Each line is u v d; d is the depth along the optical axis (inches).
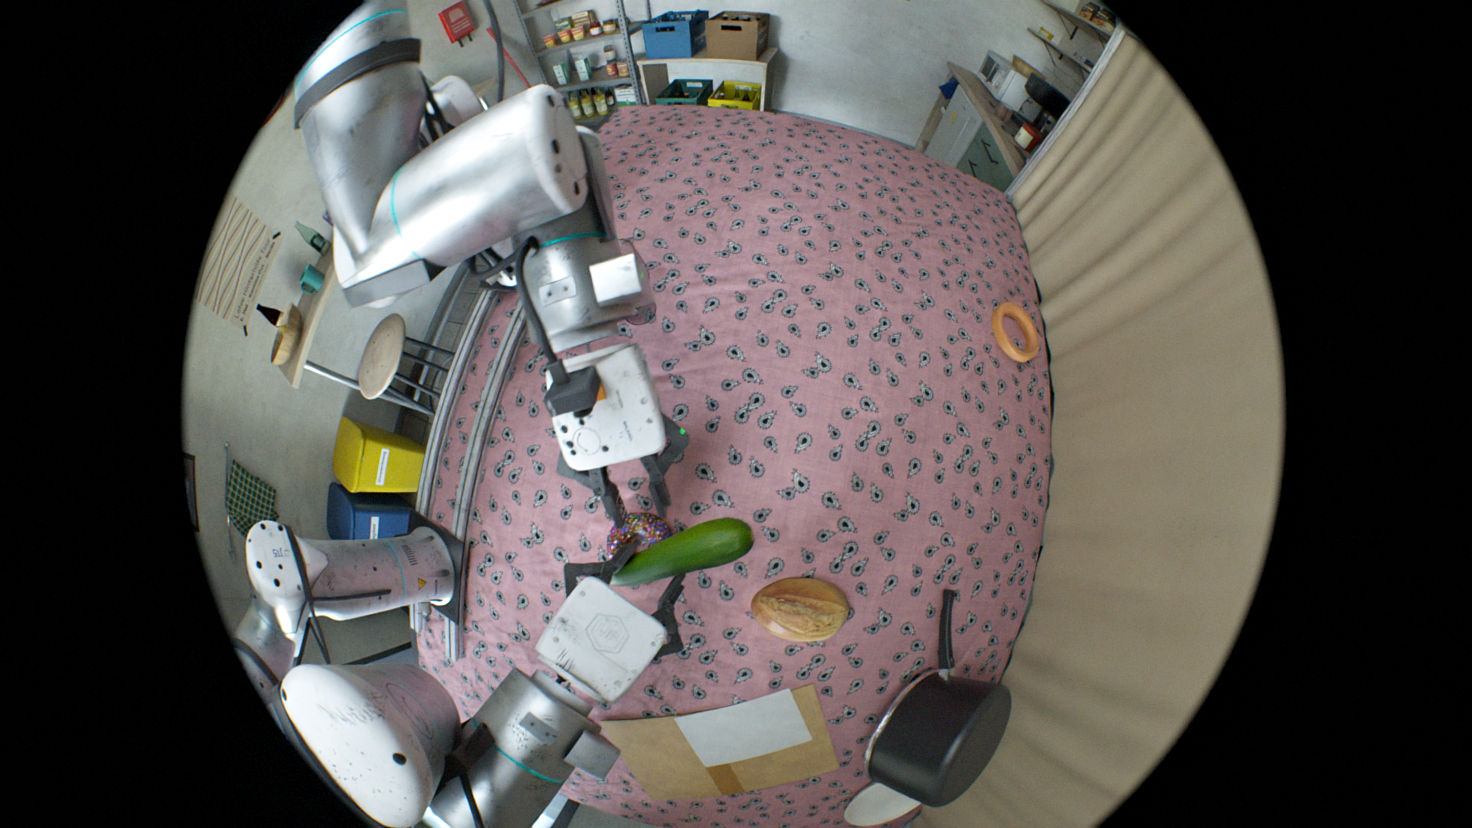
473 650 17.13
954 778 7.87
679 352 22.25
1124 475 12.07
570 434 11.06
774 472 20.59
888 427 21.19
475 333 21.85
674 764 15.50
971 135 39.34
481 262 64.69
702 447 20.91
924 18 29.97
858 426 21.21
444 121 5.12
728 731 16.41
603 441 11.27
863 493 20.28
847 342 22.47
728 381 21.82
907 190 26.32
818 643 18.14
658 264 23.83
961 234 25.27
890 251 24.36
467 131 4.19
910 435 21.07
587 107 68.83
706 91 70.54
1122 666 5.90
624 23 38.87
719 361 22.12
